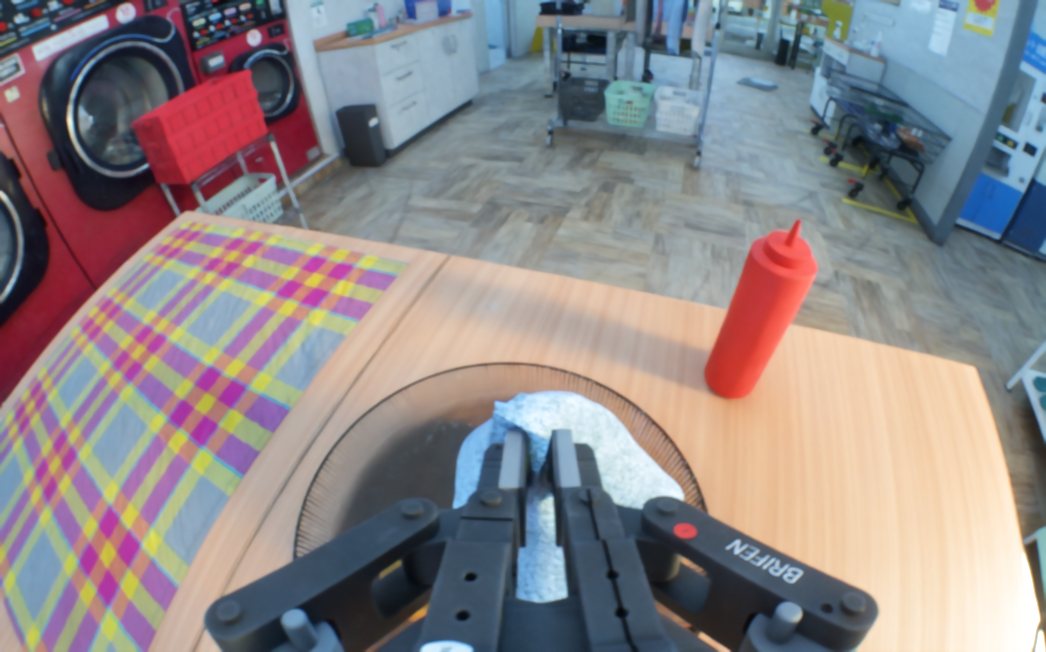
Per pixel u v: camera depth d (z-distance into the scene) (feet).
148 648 0.542
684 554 0.258
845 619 0.166
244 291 1.634
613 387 1.294
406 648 0.168
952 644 0.576
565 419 0.488
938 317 5.004
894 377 1.274
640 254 5.982
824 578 0.202
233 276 1.720
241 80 4.366
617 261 5.861
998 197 6.081
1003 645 0.500
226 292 1.632
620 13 10.275
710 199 7.223
